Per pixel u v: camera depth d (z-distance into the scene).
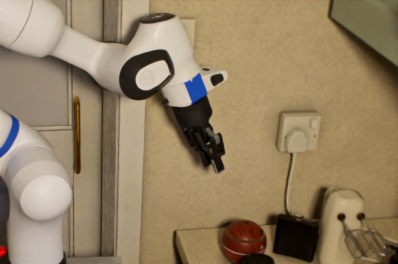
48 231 1.419
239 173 1.819
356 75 1.737
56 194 1.313
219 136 1.486
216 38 1.646
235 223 1.661
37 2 1.268
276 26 1.652
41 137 1.440
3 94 1.951
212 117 1.737
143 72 1.385
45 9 1.274
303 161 1.828
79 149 1.988
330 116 1.779
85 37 1.453
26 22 1.257
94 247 2.197
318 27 1.667
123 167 1.751
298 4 1.635
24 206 1.318
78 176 2.078
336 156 1.835
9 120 1.341
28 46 1.284
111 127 1.797
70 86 1.952
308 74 1.719
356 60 1.719
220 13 1.620
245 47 1.666
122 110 1.681
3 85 1.939
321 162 1.837
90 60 1.471
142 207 1.826
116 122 1.707
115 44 1.479
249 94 1.722
